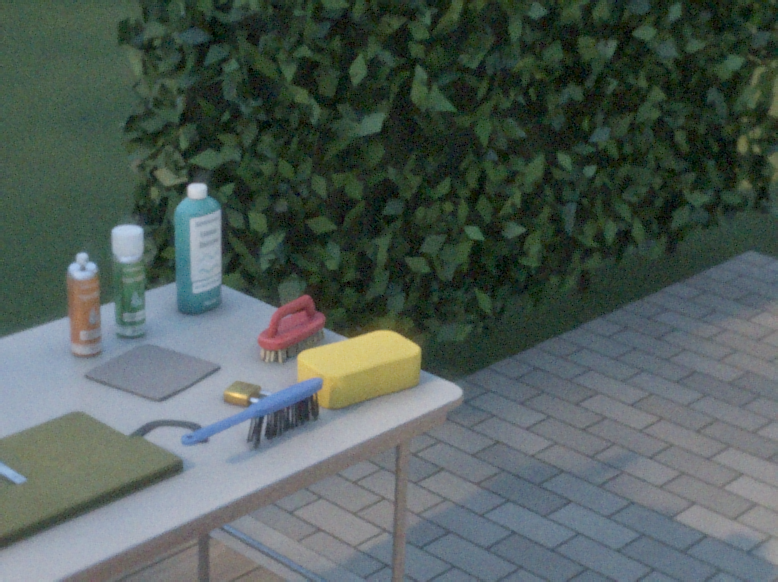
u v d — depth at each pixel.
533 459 3.899
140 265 2.736
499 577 3.415
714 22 4.690
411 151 3.880
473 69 3.962
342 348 2.621
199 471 2.356
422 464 3.859
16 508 2.206
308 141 3.519
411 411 2.554
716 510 3.701
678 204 4.762
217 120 3.623
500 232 4.152
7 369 2.650
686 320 4.707
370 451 2.509
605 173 4.462
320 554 3.479
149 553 2.219
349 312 3.882
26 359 2.687
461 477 3.807
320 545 3.510
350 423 2.510
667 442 4.001
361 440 2.460
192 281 2.850
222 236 3.792
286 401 2.437
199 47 3.625
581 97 4.185
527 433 4.023
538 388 4.260
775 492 3.786
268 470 2.365
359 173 3.769
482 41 3.811
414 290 4.038
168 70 3.728
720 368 4.410
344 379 2.537
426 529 3.585
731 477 3.847
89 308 2.669
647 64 4.429
